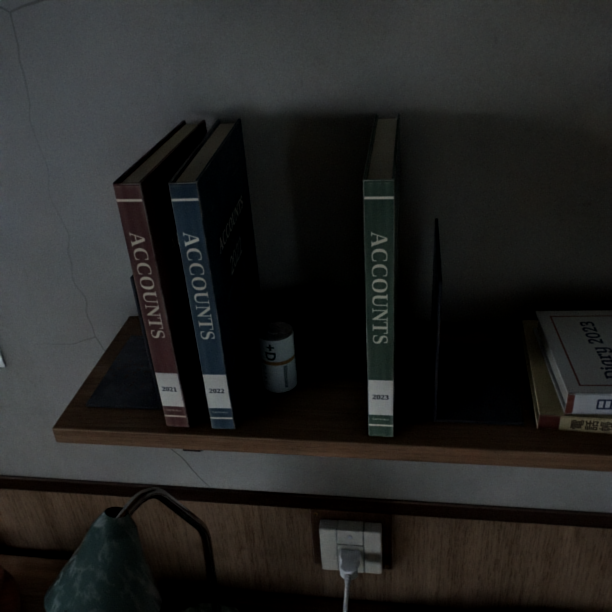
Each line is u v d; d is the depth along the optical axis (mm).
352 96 609
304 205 671
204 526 838
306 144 639
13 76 647
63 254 745
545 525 846
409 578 937
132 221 496
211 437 586
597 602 906
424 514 866
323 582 970
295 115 626
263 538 939
